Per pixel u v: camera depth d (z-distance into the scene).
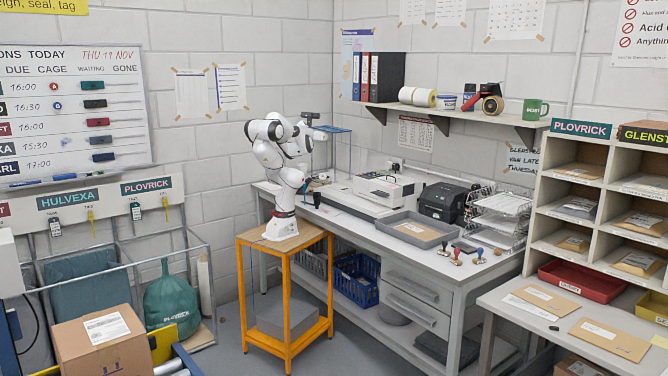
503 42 2.298
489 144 2.470
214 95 2.882
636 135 1.609
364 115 3.231
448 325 2.001
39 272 2.295
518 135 2.326
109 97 2.491
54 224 2.416
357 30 3.125
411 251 2.112
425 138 2.819
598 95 1.993
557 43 2.090
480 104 2.469
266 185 3.137
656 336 1.648
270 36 3.027
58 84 2.327
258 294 3.457
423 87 2.760
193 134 2.857
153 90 2.644
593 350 1.569
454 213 2.424
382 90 2.765
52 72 2.298
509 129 2.360
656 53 1.795
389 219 2.431
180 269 3.028
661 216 1.870
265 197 3.123
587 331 1.665
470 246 2.132
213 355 2.758
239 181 3.147
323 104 3.442
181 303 2.721
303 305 2.850
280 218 2.516
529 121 2.072
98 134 2.501
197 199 2.983
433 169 2.817
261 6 2.935
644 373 1.458
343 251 3.460
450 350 1.992
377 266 3.151
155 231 2.856
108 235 2.681
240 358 2.732
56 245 2.517
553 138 1.906
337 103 3.448
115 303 2.427
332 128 3.301
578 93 2.058
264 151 2.264
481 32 2.385
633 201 1.944
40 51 2.245
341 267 3.191
